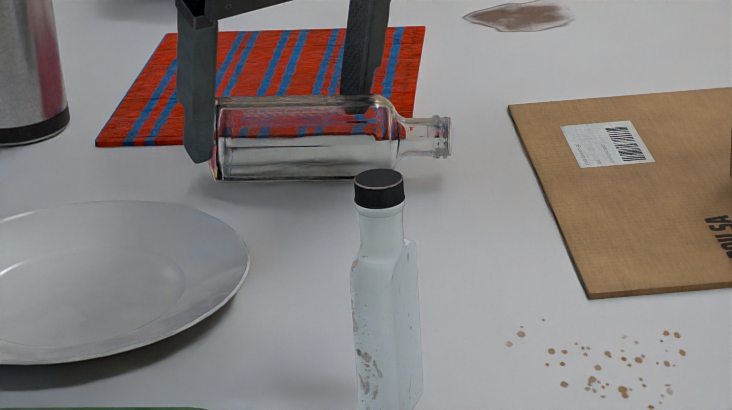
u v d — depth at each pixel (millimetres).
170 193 1025
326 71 1214
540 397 769
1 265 921
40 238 945
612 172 1004
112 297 883
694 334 816
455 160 1047
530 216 960
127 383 804
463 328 837
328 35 1295
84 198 1026
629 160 1020
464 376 791
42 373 819
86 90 1218
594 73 1186
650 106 1105
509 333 829
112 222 956
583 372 788
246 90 1185
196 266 902
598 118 1090
